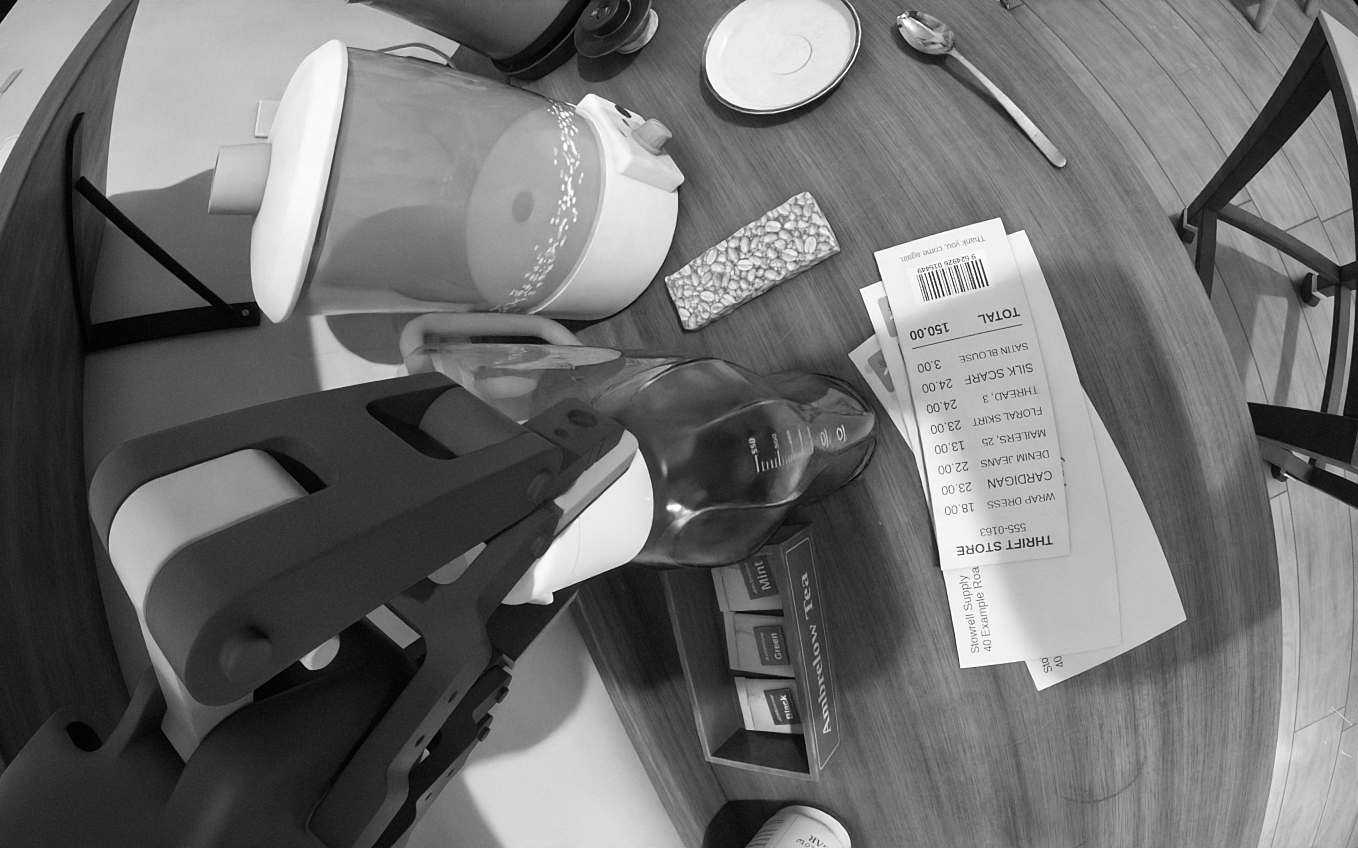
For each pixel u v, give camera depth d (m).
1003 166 0.210
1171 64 0.446
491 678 0.123
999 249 0.225
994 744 0.283
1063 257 0.207
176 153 0.226
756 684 0.376
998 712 0.279
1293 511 0.548
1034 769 0.267
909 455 0.287
